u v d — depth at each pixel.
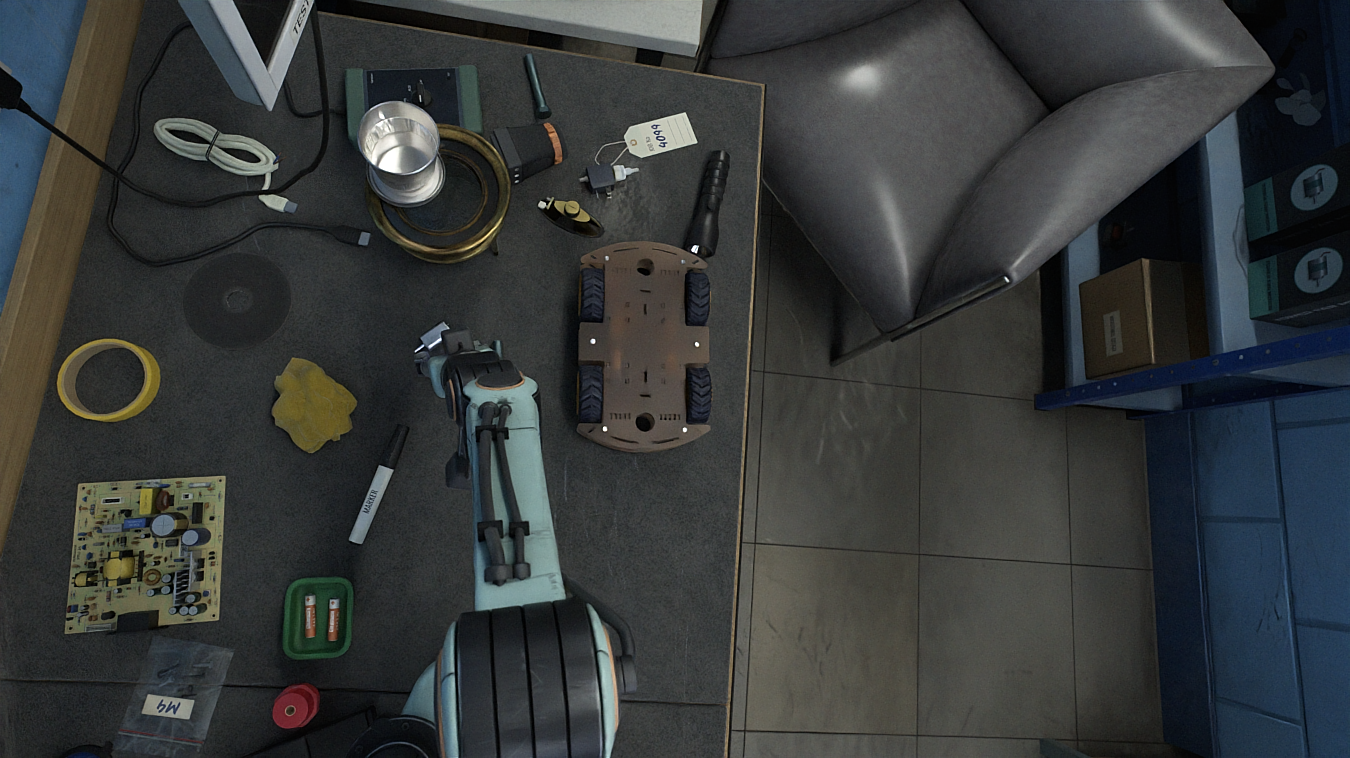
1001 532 1.776
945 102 1.387
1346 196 1.231
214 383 0.801
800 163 1.392
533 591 0.314
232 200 0.842
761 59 1.396
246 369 0.810
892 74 1.379
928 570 1.727
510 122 0.917
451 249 0.762
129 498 0.764
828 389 1.772
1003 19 1.403
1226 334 1.349
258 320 0.820
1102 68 1.336
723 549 0.860
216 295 0.817
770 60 1.393
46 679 0.725
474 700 0.261
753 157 0.965
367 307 0.845
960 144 1.385
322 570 0.784
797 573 1.674
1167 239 1.854
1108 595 1.792
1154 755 1.733
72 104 0.777
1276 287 1.321
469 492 0.825
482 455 0.392
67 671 0.728
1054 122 1.288
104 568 0.730
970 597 1.732
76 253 0.805
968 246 1.212
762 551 1.671
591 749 0.270
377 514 0.804
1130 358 1.602
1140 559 1.825
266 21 0.391
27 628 0.730
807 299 1.807
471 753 0.258
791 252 1.825
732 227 0.940
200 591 0.758
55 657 0.729
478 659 0.269
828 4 1.282
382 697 0.770
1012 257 1.100
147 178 0.831
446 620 0.795
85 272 0.801
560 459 0.849
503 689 0.264
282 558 0.780
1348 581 1.391
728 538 0.864
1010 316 1.894
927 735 1.654
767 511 1.690
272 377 0.813
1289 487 1.517
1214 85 1.226
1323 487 1.451
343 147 0.876
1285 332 1.372
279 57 0.415
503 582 0.317
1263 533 1.561
